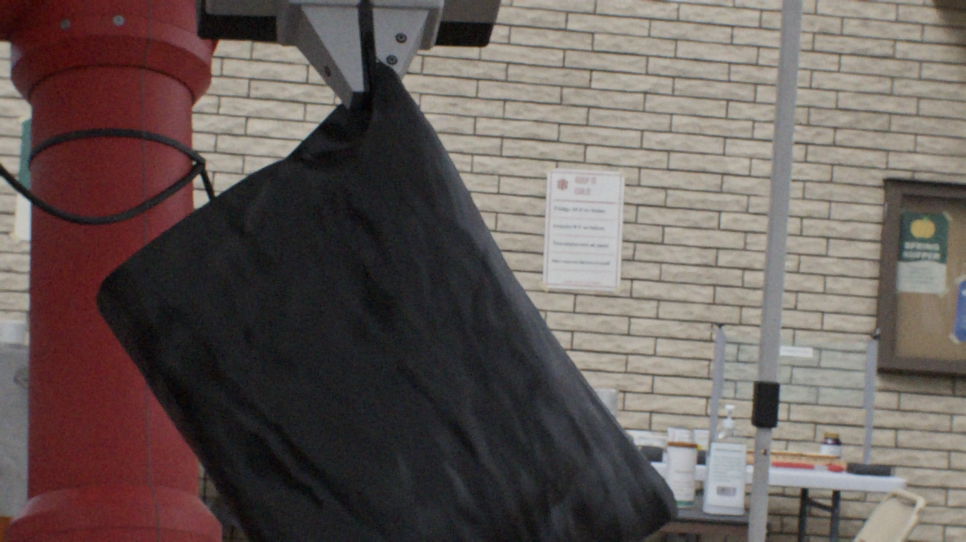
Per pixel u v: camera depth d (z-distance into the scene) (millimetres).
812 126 7926
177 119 1216
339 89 685
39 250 1182
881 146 7942
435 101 7767
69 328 1153
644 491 674
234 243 668
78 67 1202
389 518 636
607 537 664
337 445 641
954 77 7977
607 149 7831
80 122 1191
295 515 639
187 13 1227
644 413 7824
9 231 7593
